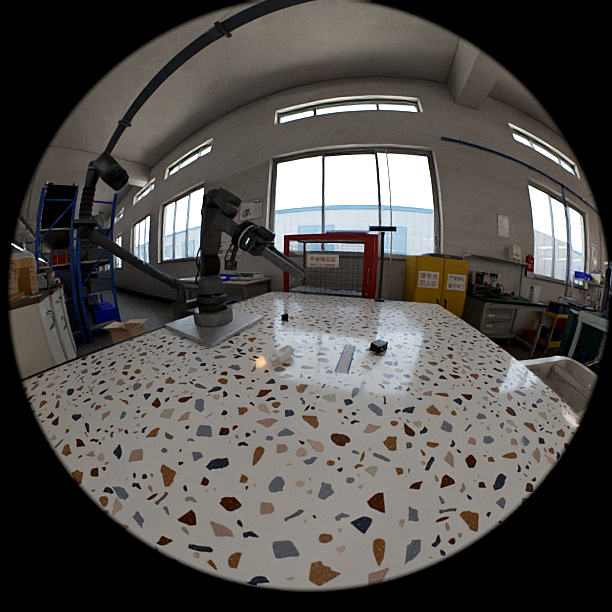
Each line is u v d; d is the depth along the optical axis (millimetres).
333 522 70
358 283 2135
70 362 158
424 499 73
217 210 476
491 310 1134
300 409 239
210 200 418
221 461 131
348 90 1542
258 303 923
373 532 52
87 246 1835
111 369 219
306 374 336
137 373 243
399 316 720
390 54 770
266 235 356
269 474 126
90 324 1313
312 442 177
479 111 907
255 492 100
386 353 412
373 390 279
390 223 1870
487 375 244
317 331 566
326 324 632
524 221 1145
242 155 2298
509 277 1408
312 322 652
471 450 107
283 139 2047
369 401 252
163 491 64
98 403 124
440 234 1759
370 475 121
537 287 876
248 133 2187
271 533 56
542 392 115
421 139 1472
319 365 370
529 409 107
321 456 155
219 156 2440
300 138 1973
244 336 505
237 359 375
